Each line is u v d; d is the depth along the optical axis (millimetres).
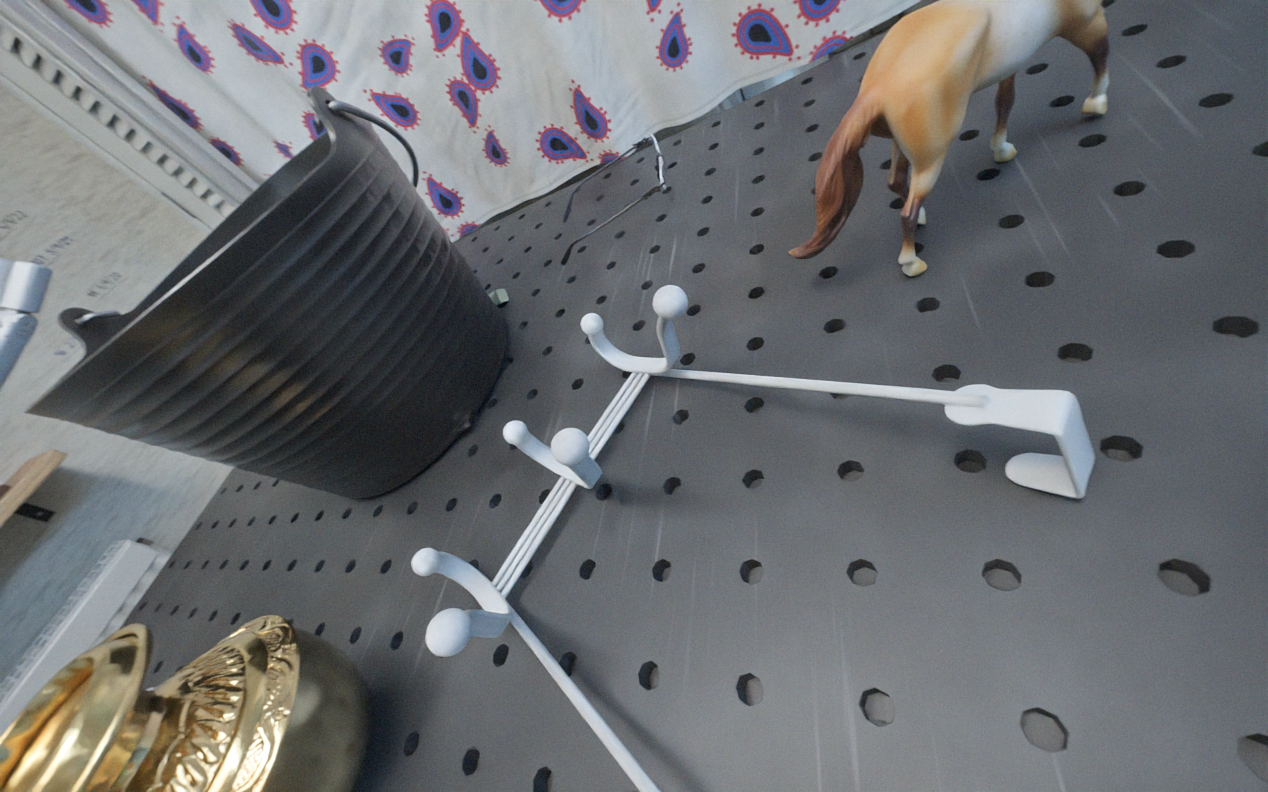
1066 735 165
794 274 353
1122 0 346
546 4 529
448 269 423
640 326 422
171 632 520
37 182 846
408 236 380
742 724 209
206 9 601
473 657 301
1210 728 147
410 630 341
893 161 276
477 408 453
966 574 199
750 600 237
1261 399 185
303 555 474
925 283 292
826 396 281
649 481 311
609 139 633
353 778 264
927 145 239
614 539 298
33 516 775
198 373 302
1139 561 176
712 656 231
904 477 234
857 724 189
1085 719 161
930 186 257
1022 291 258
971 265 283
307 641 280
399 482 444
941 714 179
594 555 299
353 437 385
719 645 232
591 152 671
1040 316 245
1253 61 267
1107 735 156
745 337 342
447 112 658
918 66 222
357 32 596
